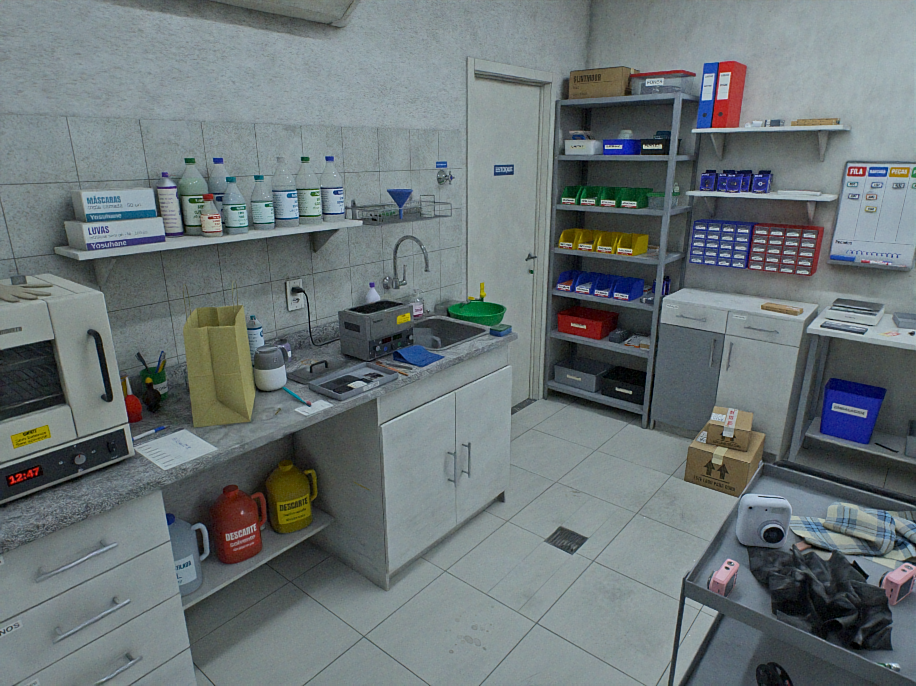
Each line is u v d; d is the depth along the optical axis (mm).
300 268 2385
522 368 4040
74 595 1397
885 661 1050
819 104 3066
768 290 3437
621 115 3739
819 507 1504
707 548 1296
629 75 3426
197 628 2174
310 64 2251
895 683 989
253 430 1728
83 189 1739
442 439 2410
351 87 2418
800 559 1261
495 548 2607
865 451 3317
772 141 3242
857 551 1323
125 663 1530
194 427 1748
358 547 2406
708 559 1313
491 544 2634
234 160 2081
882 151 2947
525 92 3452
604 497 2990
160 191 1849
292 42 2176
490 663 2021
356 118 2468
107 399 1434
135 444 1645
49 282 1531
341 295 2579
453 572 2459
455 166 2992
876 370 3190
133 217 1720
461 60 2889
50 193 1678
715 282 3618
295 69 2206
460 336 2804
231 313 1922
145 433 1694
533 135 3600
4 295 1364
